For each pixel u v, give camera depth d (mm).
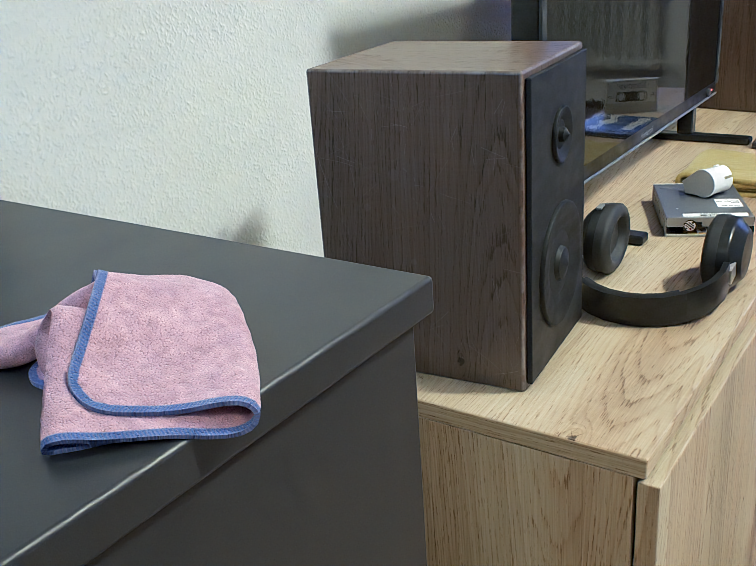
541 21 939
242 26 913
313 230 1064
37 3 718
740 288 934
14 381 401
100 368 363
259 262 522
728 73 1675
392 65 734
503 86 674
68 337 367
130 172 823
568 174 784
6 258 560
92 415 346
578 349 832
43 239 591
